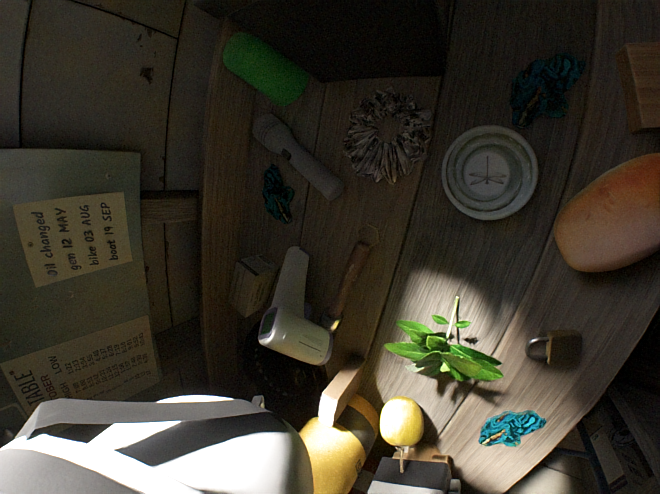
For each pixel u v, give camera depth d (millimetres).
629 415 362
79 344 238
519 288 226
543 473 583
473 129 203
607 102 142
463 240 251
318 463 251
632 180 121
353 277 305
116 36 223
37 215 171
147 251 386
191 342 447
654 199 110
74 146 238
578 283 191
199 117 386
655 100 104
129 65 255
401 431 270
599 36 127
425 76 227
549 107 171
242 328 502
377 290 320
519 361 236
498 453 262
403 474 267
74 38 183
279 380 464
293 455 56
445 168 226
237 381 572
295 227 370
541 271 211
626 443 383
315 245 358
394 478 266
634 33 105
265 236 407
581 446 545
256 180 394
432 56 184
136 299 301
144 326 321
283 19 159
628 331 164
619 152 147
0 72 130
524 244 216
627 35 110
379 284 317
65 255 206
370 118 254
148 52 268
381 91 244
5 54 126
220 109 314
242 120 354
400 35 163
